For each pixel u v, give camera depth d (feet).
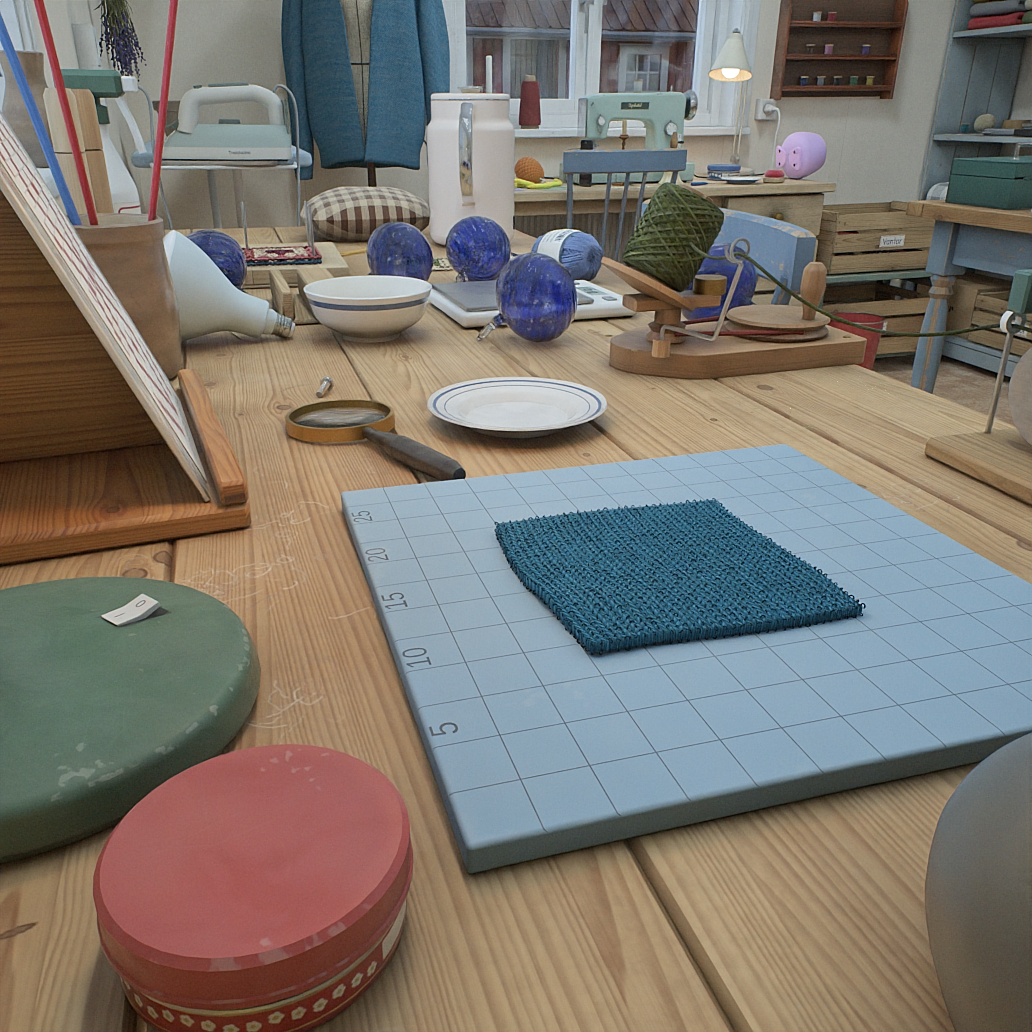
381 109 9.193
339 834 0.858
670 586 1.405
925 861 0.974
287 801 0.898
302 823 0.871
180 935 0.752
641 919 0.902
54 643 1.194
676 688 1.188
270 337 3.152
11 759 1.005
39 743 1.026
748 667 1.233
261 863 0.826
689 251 2.613
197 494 1.743
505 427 2.149
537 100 10.743
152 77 9.685
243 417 2.344
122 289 2.461
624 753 1.069
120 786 1.001
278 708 1.214
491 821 0.967
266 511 1.802
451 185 4.944
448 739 1.091
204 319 2.932
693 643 1.288
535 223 11.138
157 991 0.750
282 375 2.710
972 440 2.053
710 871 0.958
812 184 10.060
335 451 2.116
